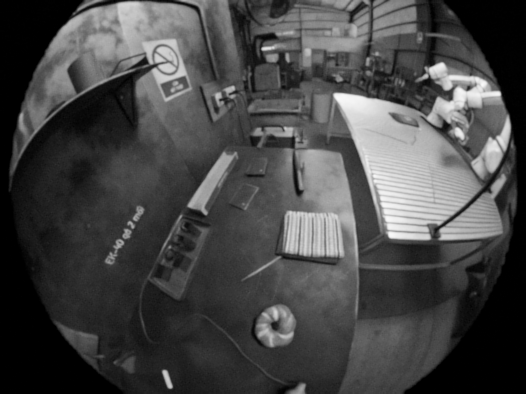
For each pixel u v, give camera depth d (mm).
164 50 324
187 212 526
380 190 444
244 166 681
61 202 123
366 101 1226
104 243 236
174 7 249
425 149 561
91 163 206
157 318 241
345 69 5954
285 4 402
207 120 688
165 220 487
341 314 232
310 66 6482
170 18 269
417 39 1274
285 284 316
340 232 378
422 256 720
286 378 132
